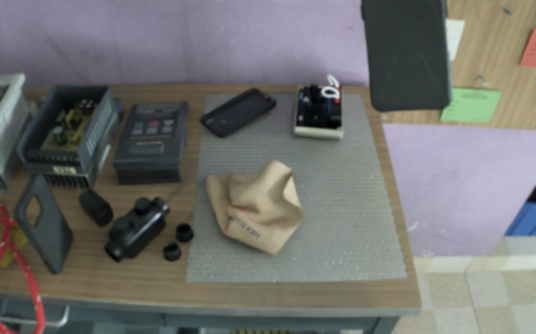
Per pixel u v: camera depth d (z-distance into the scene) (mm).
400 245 691
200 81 986
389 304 622
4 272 650
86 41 910
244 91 953
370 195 760
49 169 731
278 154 826
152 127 824
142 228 656
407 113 1011
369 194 762
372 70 421
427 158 1144
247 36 901
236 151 831
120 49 925
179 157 750
